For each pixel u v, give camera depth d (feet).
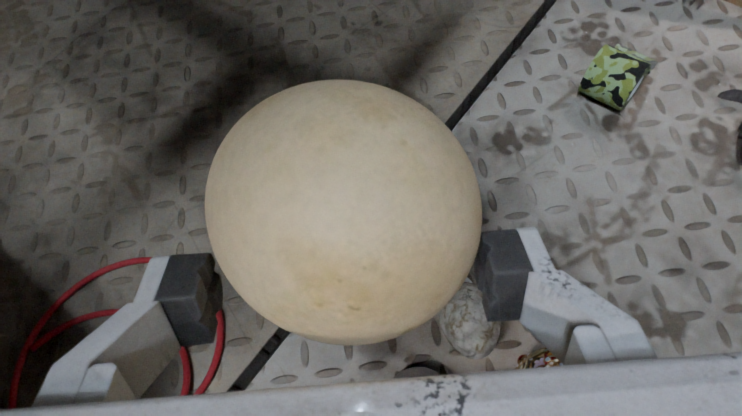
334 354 1.593
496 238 0.427
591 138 1.851
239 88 2.121
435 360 1.555
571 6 2.147
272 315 0.383
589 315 0.356
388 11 2.238
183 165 1.973
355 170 0.329
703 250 1.627
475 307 1.429
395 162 0.335
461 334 1.406
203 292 0.415
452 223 0.350
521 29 2.123
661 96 1.903
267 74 2.141
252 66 2.170
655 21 2.067
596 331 0.344
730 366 0.293
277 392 0.298
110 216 1.901
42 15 2.449
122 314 0.383
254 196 0.349
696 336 1.514
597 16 2.109
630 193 1.740
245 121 0.409
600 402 0.279
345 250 0.326
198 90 2.138
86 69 2.257
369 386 0.297
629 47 2.021
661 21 2.064
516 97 1.965
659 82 1.932
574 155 1.827
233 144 0.396
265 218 0.342
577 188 1.767
